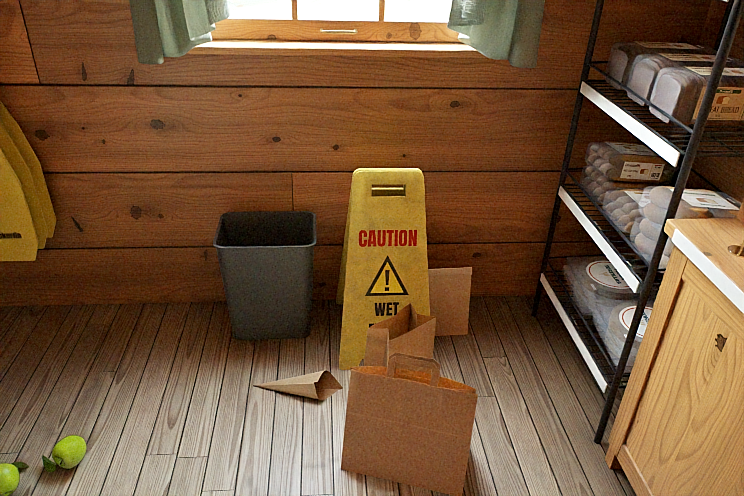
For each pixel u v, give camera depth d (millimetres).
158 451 1609
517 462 1614
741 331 1059
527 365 1945
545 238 2156
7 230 1767
